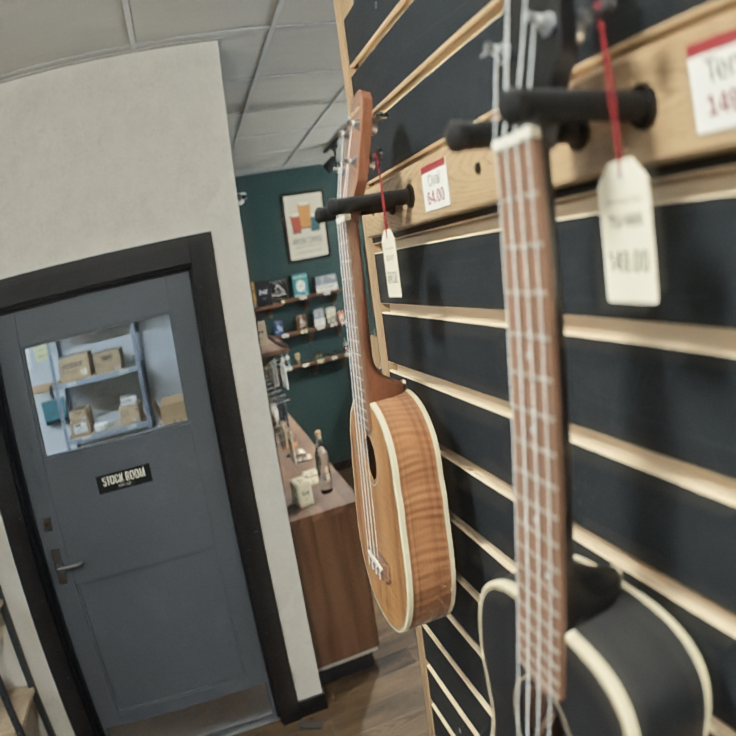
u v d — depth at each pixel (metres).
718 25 0.214
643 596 0.317
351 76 0.762
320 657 2.857
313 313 5.740
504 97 0.241
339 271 5.902
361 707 2.697
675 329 0.324
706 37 0.222
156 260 2.222
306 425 5.951
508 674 0.374
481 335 0.543
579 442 0.422
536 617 0.319
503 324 0.505
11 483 2.088
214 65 2.233
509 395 0.511
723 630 0.296
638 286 0.259
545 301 0.275
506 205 0.296
